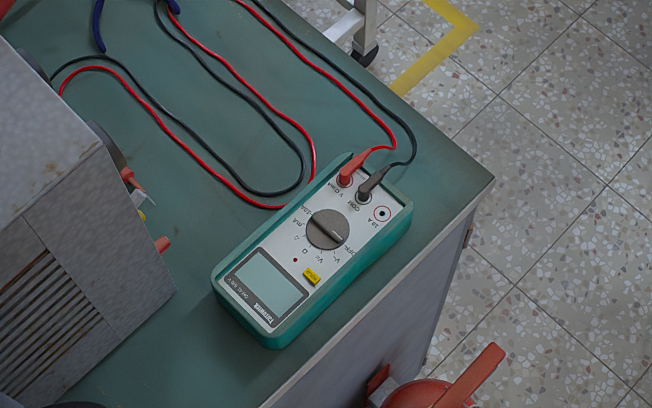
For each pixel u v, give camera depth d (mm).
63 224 592
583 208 1777
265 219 865
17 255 573
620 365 1637
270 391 793
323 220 815
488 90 1898
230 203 872
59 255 615
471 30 1964
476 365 1019
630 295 1697
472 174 881
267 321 784
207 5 974
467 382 1018
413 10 1990
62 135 565
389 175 882
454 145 895
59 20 971
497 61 1929
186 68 940
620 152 1830
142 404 789
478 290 1708
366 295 830
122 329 788
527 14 1982
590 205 1780
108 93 928
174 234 859
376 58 1936
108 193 611
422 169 885
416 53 1940
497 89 1899
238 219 865
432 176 881
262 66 939
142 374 801
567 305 1691
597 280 1711
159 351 810
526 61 1928
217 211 869
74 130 566
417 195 873
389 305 907
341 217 822
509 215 1774
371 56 1905
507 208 1780
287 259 808
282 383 796
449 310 1693
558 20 1975
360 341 923
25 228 559
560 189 1796
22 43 959
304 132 900
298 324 787
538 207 1780
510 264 1730
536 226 1763
